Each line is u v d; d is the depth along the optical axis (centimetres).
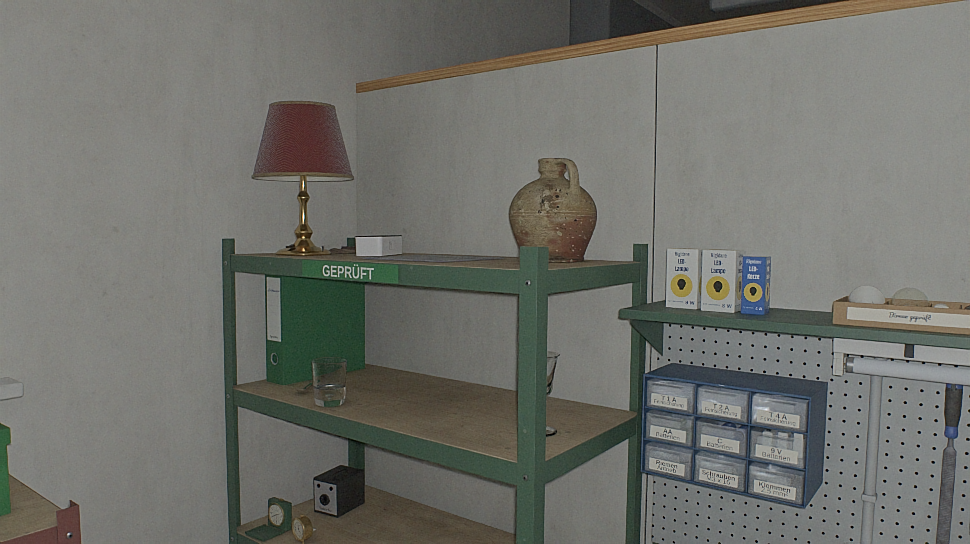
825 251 131.4
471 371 185.7
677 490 146.4
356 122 208.7
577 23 303.7
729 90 141.0
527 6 279.1
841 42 127.8
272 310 178.1
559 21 299.3
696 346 142.7
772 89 135.9
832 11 128.1
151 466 161.4
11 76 134.0
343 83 203.8
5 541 102.4
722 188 142.9
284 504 175.7
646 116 152.3
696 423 129.7
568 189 143.1
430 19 233.0
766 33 136.0
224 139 173.4
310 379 183.7
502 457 122.7
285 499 193.3
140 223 157.0
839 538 127.2
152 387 160.9
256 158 181.2
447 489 192.8
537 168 170.2
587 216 143.7
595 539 164.8
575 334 165.8
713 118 143.3
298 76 190.7
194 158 167.0
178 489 167.1
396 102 198.1
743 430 130.9
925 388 117.8
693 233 147.1
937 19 118.1
